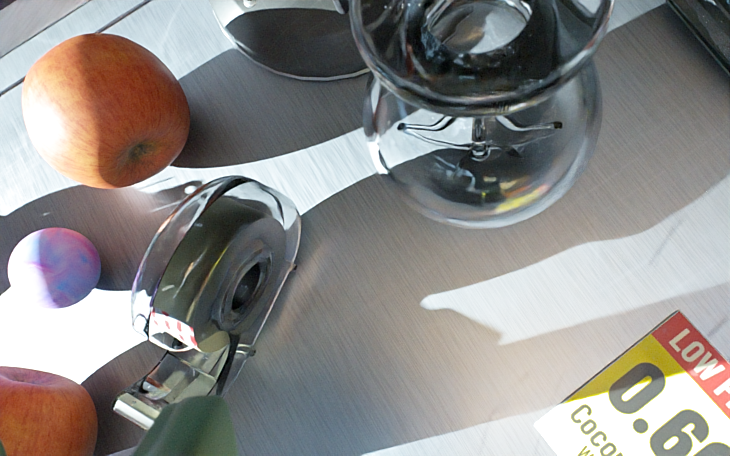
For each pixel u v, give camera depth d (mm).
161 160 258
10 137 302
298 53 260
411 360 242
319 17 255
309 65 261
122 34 300
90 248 261
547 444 226
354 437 241
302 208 263
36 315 280
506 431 230
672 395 219
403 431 237
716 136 234
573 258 236
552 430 225
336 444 242
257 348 256
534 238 241
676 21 245
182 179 278
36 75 229
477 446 231
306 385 248
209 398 117
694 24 229
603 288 232
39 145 234
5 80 307
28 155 298
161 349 265
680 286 227
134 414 212
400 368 242
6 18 306
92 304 275
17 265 246
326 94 271
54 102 224
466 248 245
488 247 244
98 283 277
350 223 258
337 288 253
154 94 236
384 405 241
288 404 249
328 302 253
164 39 294
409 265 249
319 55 258
